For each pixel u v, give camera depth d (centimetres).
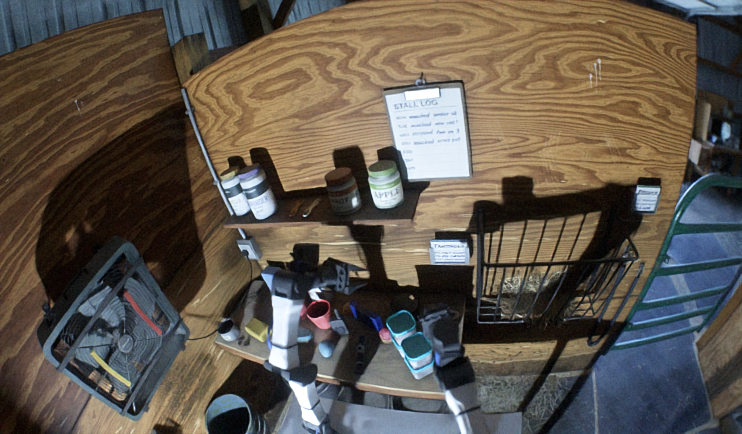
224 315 130.6
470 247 101.7
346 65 74.2
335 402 92.5
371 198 95.3
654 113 49.4
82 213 58.6
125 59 65.0
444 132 77.9
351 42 69.4
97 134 61.7
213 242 127.5
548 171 76.1
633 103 51.8
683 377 81.1
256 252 133.6
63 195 49.6
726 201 166.8
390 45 67.7
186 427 88.4
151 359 73.0
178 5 85.2
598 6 39.5
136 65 71.7
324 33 69.0
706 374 65.5
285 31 70.3
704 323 83.6
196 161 115.6
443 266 110.7
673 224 67.6
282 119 90.3
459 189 89.4
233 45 128.8
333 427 83.5
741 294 50.8
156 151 92.4
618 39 42.7
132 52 67.2
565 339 119.6
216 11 112.0
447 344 53.4
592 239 83.7
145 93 80.7
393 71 72.3
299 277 65.7
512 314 93.0
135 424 62.1
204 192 121.8
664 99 44.7
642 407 87.8
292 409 91.6
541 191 80.7
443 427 76.3
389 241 110.3
